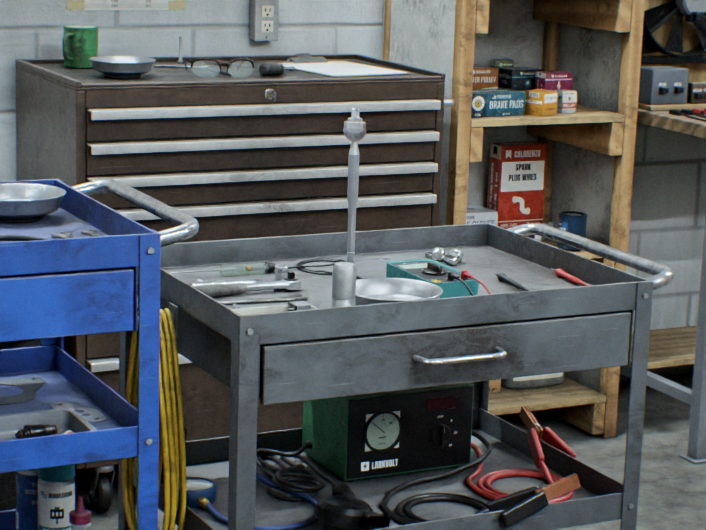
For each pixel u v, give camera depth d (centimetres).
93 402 270.4
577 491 296.8
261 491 291.7
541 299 269.7
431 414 300.4
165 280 273.5
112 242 238.9
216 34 454.0
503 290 286.7
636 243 527.1
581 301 273.2
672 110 467.4
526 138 500.9
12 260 233.2
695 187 532.7
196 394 415.1
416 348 261.2
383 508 283.9
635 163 521.4
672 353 499.5
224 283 280.8
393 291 273.9
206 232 407.8
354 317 255.8
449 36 442.7
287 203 412.7
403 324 259.7
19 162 430.1
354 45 472.1
